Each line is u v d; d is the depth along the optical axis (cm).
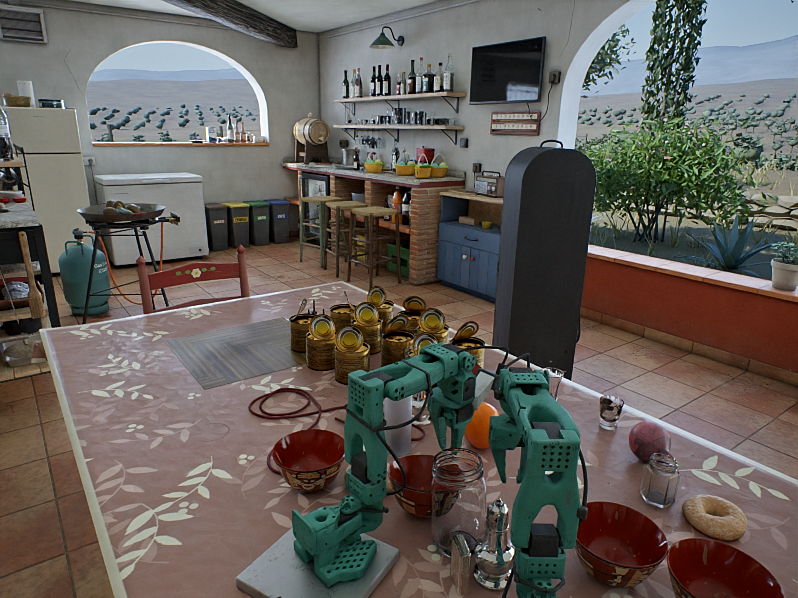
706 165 595.2
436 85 469.2
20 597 157.5
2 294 284.0
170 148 575.1
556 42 383.9
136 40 531.9
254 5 500.0
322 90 652.7
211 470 93.7
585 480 60.8
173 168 581.9
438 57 482.6
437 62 484.7
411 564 74.2
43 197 466.2
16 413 257.4
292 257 577.1
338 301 186.4
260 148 632.6
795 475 220.3
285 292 193.4
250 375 129.6
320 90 656.5
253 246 627.2
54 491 203.4
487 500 87.3
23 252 247.5
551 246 262.5
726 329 323.4
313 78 649.1
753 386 297.9
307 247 626.8
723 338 325.7
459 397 78.1
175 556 74.5
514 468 95.7
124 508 83.2
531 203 255.4
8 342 290.4
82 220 488.0
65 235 483.1
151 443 101.2
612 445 103.2
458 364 77.5
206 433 105.0
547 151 248.9
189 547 76.3
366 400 67.7
